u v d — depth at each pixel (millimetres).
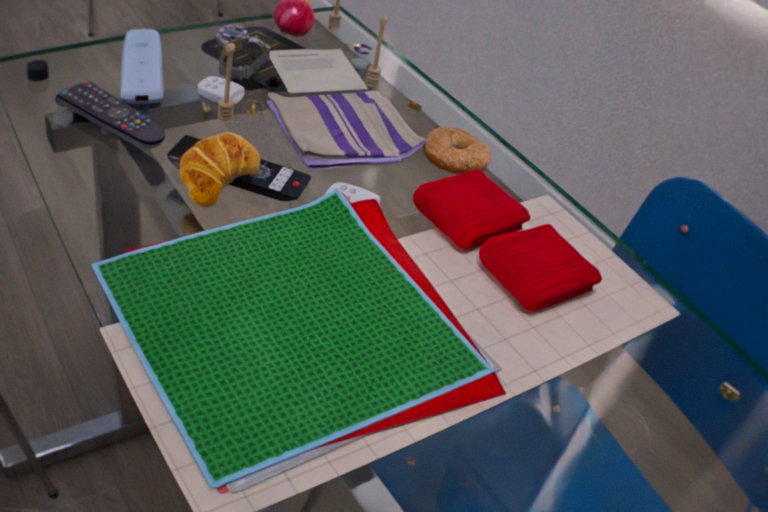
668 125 1809
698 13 1650
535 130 2192
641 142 1891
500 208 914
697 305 958
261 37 1212
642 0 1767
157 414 661
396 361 744
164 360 696
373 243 868
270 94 1064
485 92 2324
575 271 850
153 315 734
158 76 1038
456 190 924
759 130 1604
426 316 796
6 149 2082
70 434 1400
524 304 824
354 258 844
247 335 737
